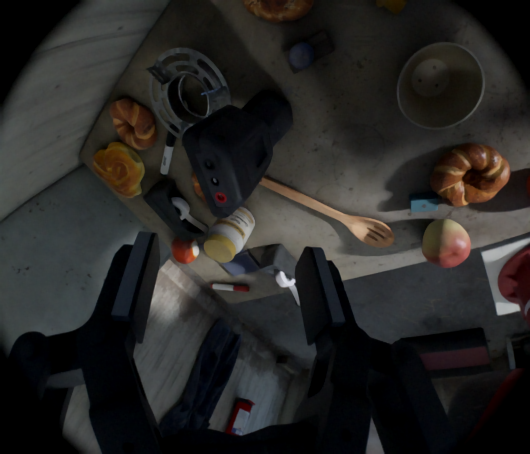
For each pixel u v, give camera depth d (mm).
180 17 364
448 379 1900
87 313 638
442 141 364
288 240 599
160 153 554
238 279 769
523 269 452
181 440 56
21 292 535
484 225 421
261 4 302
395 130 379
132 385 60
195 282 2392
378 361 85
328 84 369
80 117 478
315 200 497
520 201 372
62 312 593
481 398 278
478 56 280
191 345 2166
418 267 1463
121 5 281
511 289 500
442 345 1692
